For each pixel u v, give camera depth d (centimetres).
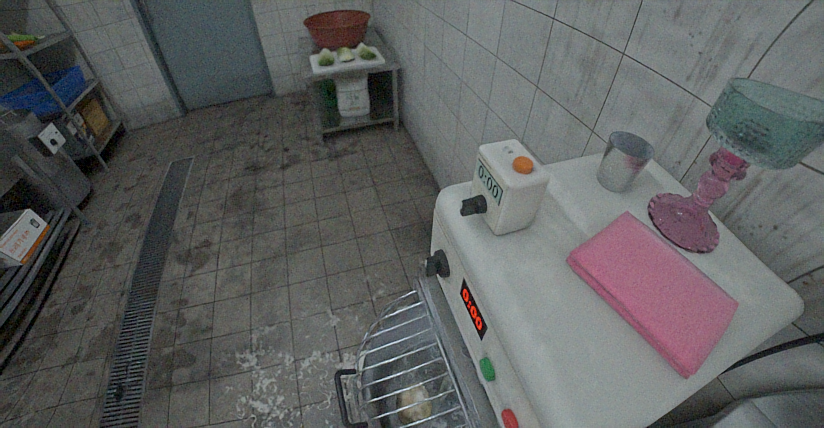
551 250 39.3
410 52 198.5
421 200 197.4
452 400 79.4
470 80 129.7
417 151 232.9
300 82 298.4
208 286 154.7
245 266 163.8
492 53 108.3
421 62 183.0
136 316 140.7
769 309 31.1
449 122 163.2
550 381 28.6
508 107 107.4
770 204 37.8
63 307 139.9
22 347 123.3
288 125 262.0
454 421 75.6
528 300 34.6
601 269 34.2
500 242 40.4
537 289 35.5
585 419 25.5
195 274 159.6
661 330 28.7
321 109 253.8
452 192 47.3
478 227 42.2
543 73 85.5
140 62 234.4
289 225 184.1
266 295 151.9
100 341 128.9
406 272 161.4
